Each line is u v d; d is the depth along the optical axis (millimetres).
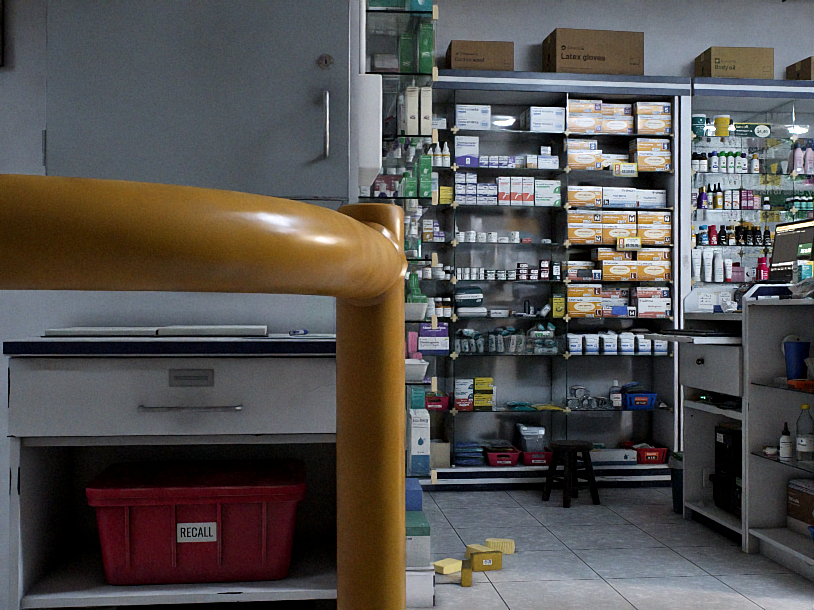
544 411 5322
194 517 1809
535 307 5319
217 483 1844
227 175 1873
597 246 5268
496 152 5299
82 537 2121
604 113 5146
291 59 1889
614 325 5372
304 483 1843
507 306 5301
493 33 5322
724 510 4107
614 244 5102
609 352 5064
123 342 1701
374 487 1039
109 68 1848
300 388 1758
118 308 2141
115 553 1797
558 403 5331
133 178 1852
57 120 1836
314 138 1893
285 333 2184
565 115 5090
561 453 5168
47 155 1834
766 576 3366
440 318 5257
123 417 1721
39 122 2124
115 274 647
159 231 651
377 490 1040
